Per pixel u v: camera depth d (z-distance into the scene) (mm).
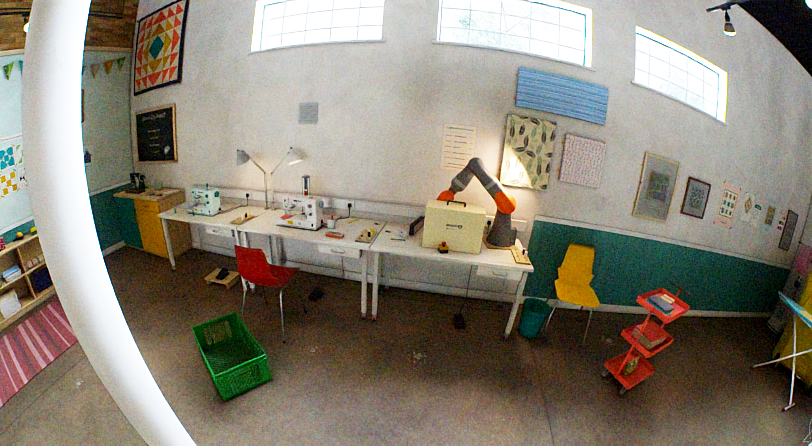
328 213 3050
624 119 2148
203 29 2498
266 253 3391
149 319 2136
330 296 2934
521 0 2066
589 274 2472
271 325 2407
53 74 167
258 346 1839
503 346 2369
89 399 1150
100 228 2908
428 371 2087
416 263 3070
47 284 1884
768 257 2021
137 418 374
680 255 2427
